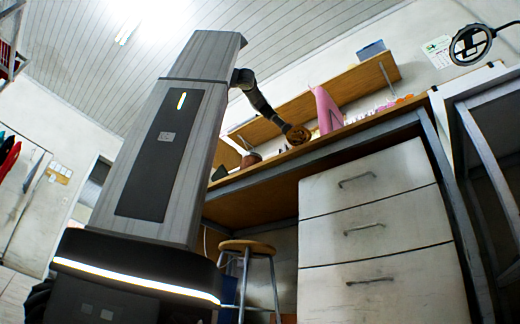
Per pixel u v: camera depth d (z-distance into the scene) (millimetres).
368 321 556
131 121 3616
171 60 2700
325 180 907
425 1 1775
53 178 2854
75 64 2714
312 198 904
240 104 3049
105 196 535
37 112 2885
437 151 630
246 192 1313
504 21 1015
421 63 1518
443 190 1003
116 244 422
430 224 581
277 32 2366
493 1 1023
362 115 1385
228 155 2228
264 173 1110
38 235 2477
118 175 573
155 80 2949
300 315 688
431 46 1518
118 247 420
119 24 2297
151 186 563
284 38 2416
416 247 577
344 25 2225
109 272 393
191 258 447
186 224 520
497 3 992
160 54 2632
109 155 3721
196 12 2216
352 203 783
